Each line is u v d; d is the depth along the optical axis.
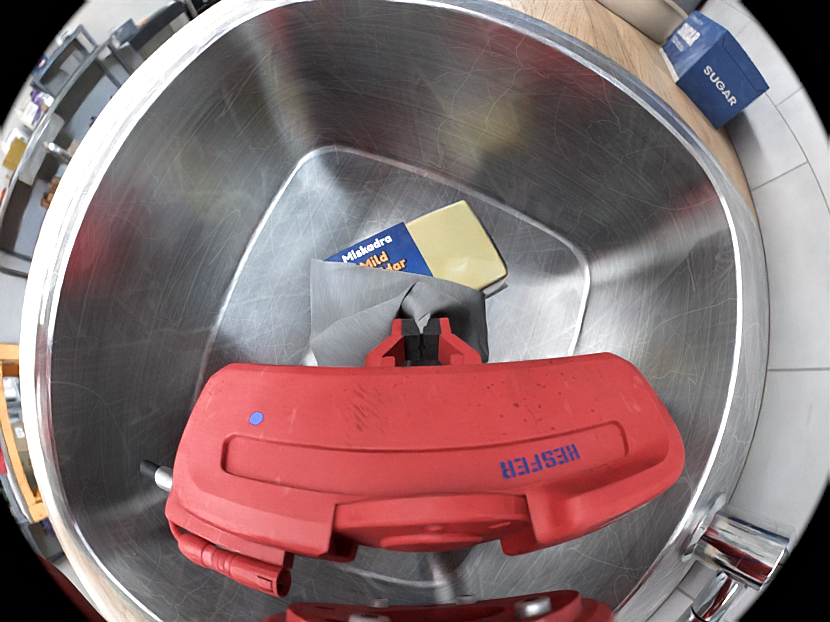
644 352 0.151
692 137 0.088
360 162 0.250
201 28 0.080
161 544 0.098
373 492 0.065
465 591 0.173
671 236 0.141
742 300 0.075
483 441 0.076
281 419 0.082
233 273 0.225
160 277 0.139
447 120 0.178
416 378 0.099
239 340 0.222
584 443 0.072
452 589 0.185
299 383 0.097
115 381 0.108
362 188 0.246
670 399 0.112
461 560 0.207
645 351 0.150
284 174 0.237
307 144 0.235
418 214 0.246
